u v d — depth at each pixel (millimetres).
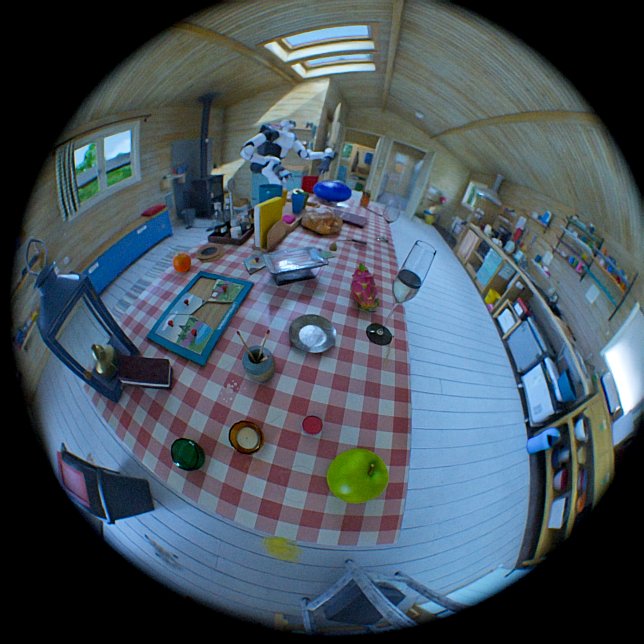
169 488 399
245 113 1889
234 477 199
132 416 186
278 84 1452
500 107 621
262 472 220
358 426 313
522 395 1211
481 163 2504
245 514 154
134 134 623
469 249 2939
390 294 615
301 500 198
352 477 179
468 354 1499
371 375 397
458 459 815
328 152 1373
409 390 383
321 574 250
